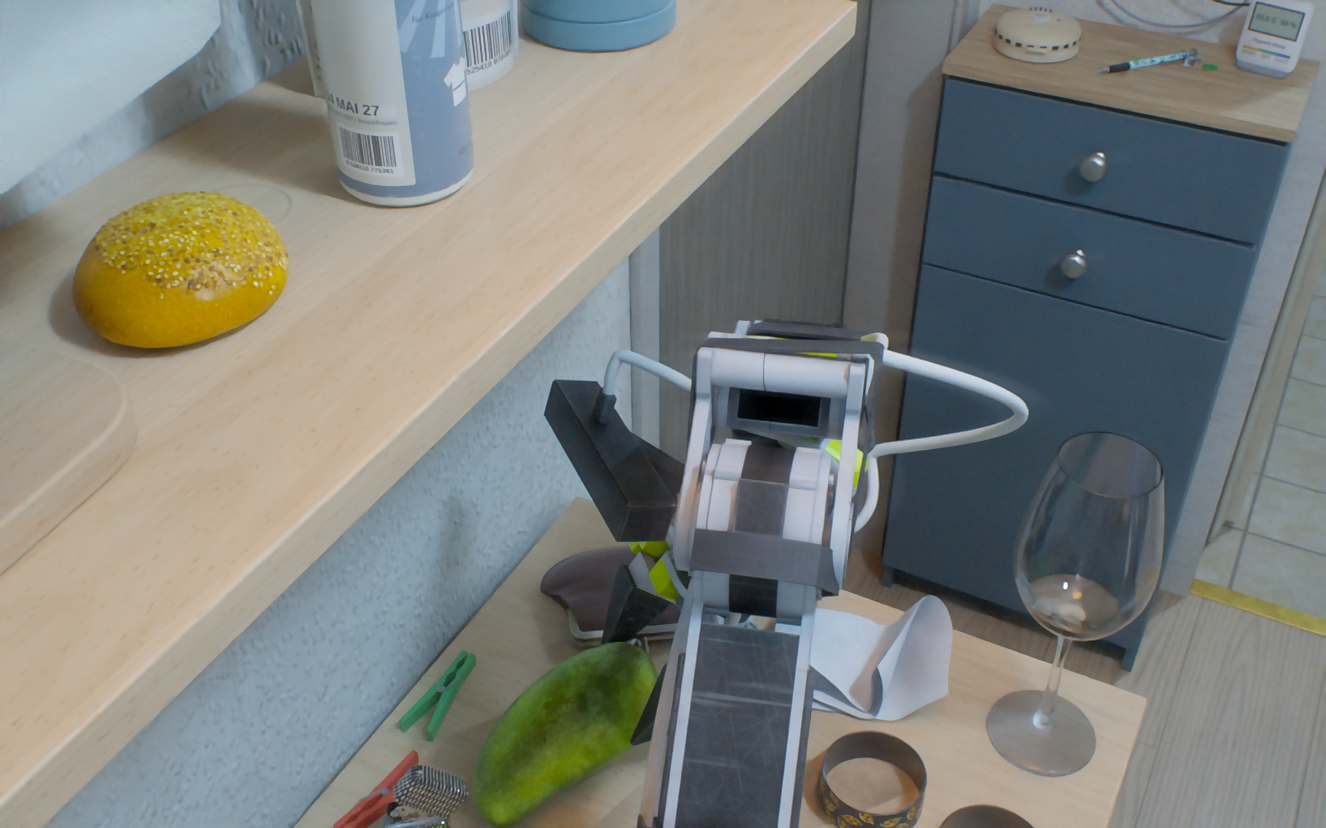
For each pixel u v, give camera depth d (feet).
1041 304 5.966
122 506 1.395
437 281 1.722
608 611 3.043
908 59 5.930
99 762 1.206
